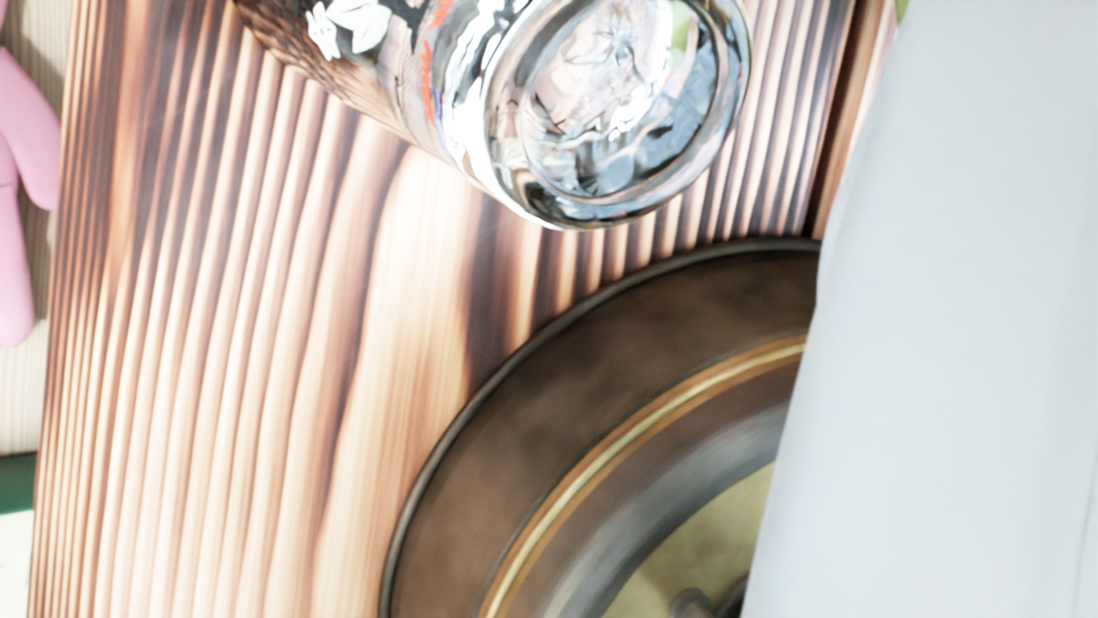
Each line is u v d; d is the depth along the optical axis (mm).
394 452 343
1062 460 97
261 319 322
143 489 327
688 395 327
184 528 333
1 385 1045
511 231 334
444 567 340
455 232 329
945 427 101
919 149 112
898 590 99
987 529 98
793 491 105
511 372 342
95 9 303
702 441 321
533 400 338
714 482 321
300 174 314
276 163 311
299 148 312
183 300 315
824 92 347
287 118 309
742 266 347
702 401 326
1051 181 107
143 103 299
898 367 104
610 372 335
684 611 327
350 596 352
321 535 345
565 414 334
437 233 328
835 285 111
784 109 345
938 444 101
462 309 336
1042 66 112
